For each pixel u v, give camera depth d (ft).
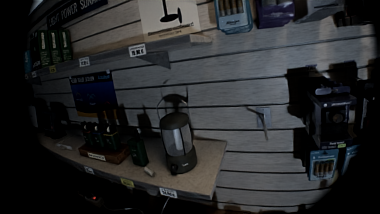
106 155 1.843
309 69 1.615
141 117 2.451
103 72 2.575
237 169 2.059
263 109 1.820
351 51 1.448
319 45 1.550
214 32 1.887
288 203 1.892
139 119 2.471
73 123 3.157
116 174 1.625
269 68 1.750
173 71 2.144
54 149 2.219
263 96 1.815
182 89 2.141
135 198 2.639
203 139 2.154
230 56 1.868
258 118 1.857
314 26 1.539
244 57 1.819
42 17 3.051
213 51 1.925
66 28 2.774
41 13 3.238
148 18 2.142
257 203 2.042
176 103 2.204
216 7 1.339
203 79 2.022
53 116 2.662
